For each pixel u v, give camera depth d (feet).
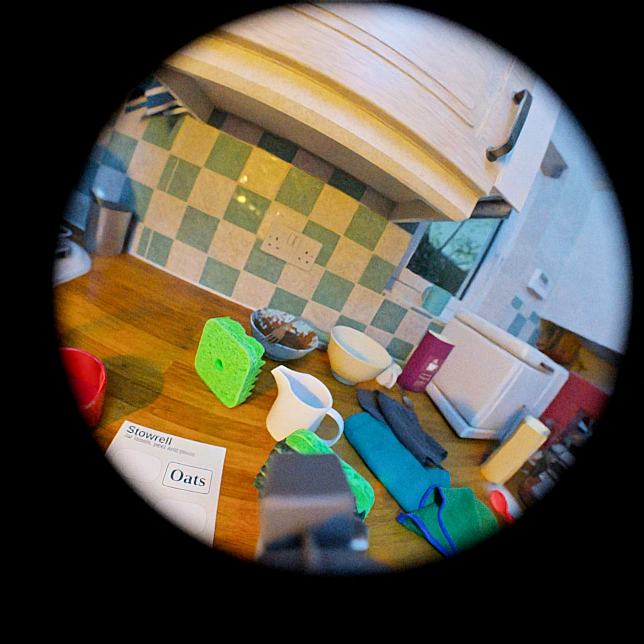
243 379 0.821
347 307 2.095
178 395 0.786
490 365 1.497
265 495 0.172
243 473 0.642
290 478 0.208
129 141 1.294
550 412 1.699
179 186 1.510
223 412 0.843
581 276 2.332
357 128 0.829
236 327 0.920
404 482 0.824
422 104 0.768
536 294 2.571
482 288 2.893
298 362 1.521
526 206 2.646
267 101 0.755
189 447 0.618
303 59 0.641
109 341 0.775
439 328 2.385
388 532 0.624
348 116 0.807
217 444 0.694
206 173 1.528
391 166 0.918
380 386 1.753
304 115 0.793
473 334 1.773
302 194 1.727
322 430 1.034
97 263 1.162
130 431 0.532
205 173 1.526
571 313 2.324
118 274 1.223
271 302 1.943
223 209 1.640
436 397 1.827
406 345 2.363
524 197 0.996
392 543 0.581
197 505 0.461
